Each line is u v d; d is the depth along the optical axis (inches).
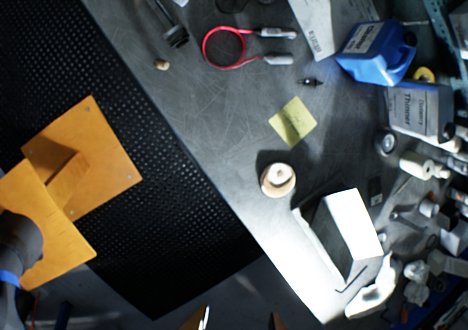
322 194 24.34
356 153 24.49
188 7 18.17
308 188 24.46
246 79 20.60
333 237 24.72
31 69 45.69
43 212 27.08
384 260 29.45
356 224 24.50
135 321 68.85
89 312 65.29
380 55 16.33
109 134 52.76
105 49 48.18
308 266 27.37
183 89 19.93
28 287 29.29
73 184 42.99
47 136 49.98
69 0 43.32
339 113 22.94
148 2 16.60
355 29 20.28
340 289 29.85
